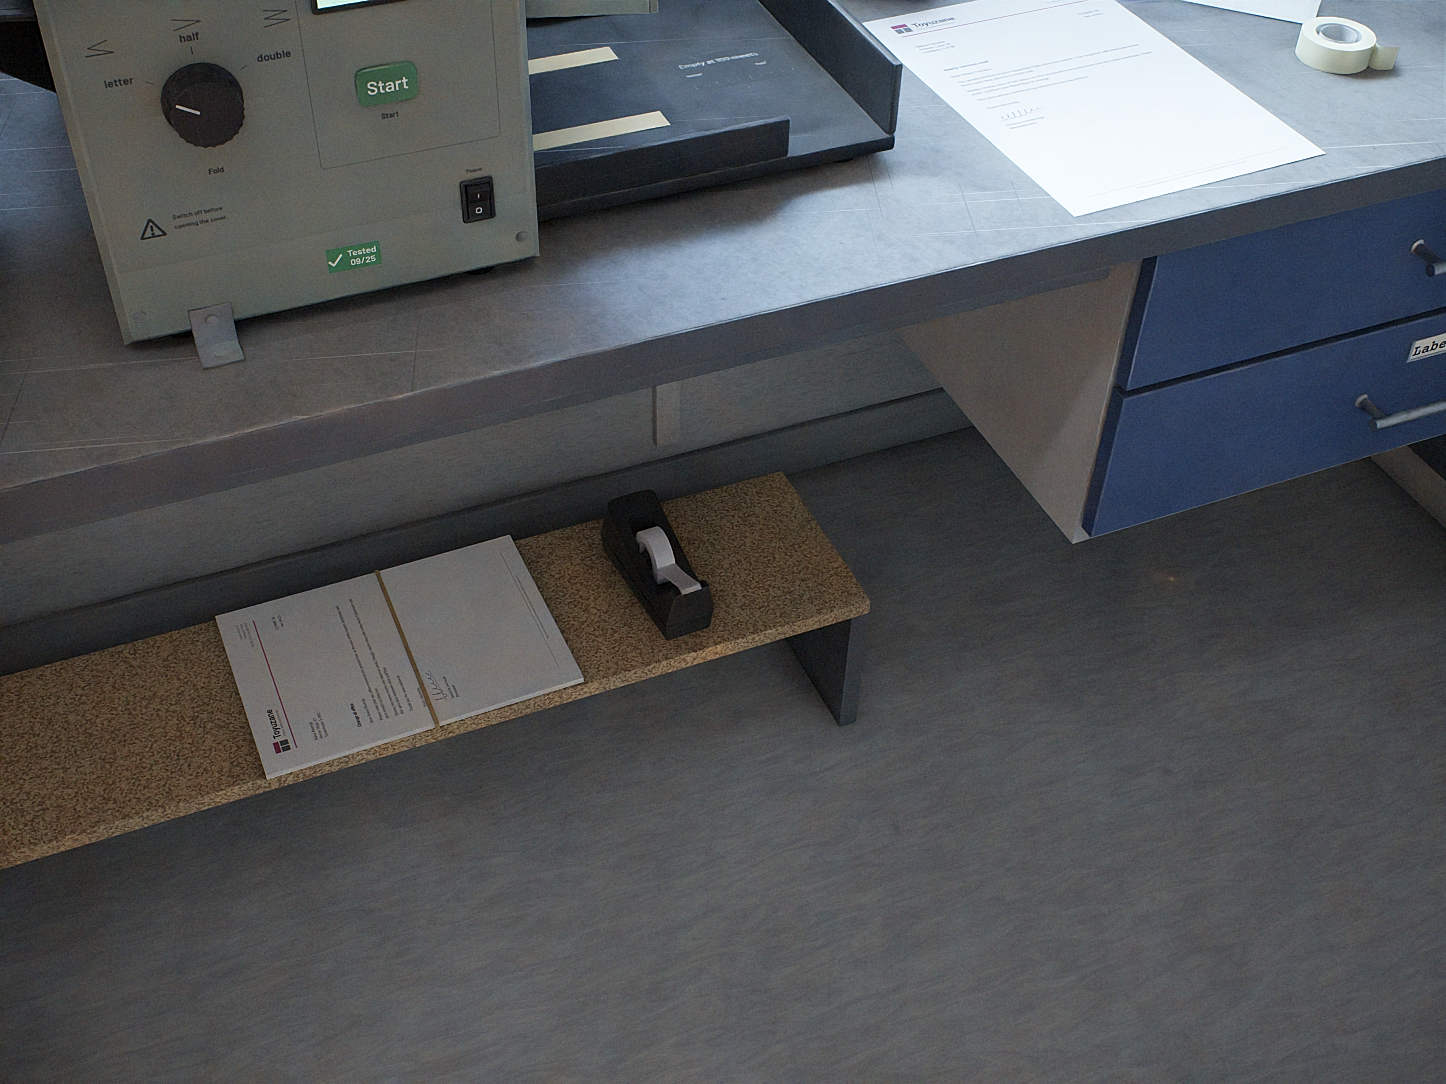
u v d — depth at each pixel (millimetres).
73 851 1635
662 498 2005
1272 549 1991
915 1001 1538
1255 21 1316
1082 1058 1499
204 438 918
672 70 1187
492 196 985
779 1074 1481
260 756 1484
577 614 1631
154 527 1751
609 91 1163
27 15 852
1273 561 1976
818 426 2031
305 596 1630
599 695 1799
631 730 1764
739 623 1627
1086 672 1840
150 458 908
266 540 1822
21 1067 1467
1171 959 1576
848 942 1582
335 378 959
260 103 893
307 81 896
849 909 1609
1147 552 1982
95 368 960
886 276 1046
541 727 1764
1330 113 1212
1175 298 1184
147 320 951
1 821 1434
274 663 1565
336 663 1567
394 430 962
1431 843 1681
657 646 1602
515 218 1005
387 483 1838
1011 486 2062
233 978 1537
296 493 1797
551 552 1693
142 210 906
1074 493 1333
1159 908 1618
